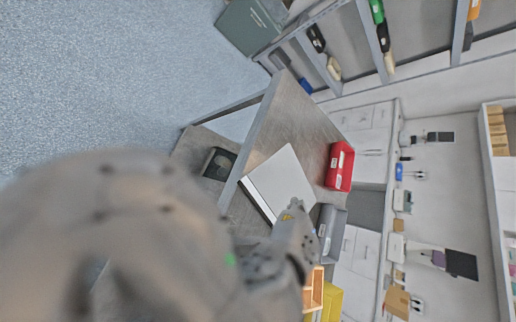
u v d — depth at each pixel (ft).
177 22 3.751
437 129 6.715
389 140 5.966
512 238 4.461
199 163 3.407
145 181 0.266
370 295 4.429
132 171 0.262
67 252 0.215
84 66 2.744
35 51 2.404
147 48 3.354
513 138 5.277
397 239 4.746
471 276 4.304
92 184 0.230
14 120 2.283
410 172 6.619
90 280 2.792
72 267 0.216
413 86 5.843
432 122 6.940
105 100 2.921
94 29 2.825
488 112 5.363
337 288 1.875
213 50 4.372
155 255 0.250
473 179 5.448
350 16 4.265
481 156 5.576
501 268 4.002
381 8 3.788
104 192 0.232
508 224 4.072
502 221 4.147
